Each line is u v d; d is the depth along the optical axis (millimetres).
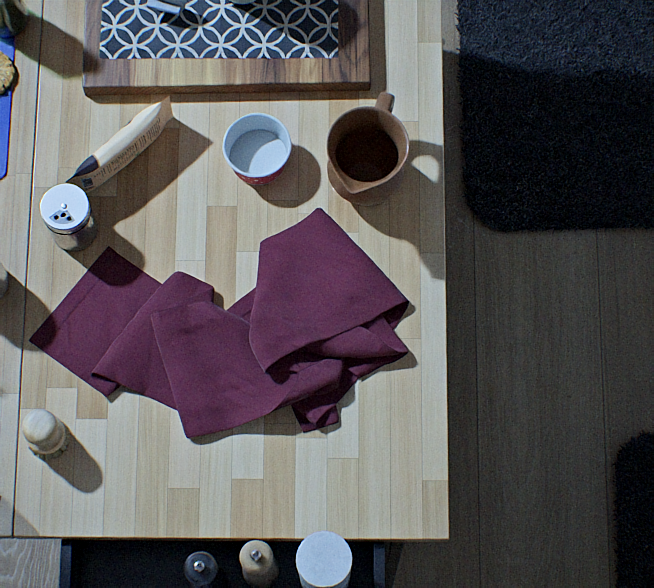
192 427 2211
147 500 2200
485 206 3255
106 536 2187
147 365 2238
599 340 3191
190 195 2315
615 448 3134
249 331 2217
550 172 3275
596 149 3291
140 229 2302
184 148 2334
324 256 2277
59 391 2241
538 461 3129
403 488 2202
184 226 2303
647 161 3279
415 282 2279
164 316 2230
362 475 2207
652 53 3340
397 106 2349
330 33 2347
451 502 3109
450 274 3229
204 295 2251
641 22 3362
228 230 2301
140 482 2207
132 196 2315
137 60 2338
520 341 3192
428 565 3078
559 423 3148
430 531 2186
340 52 2340
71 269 2287
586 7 3370
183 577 2264
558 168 3281
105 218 2307
